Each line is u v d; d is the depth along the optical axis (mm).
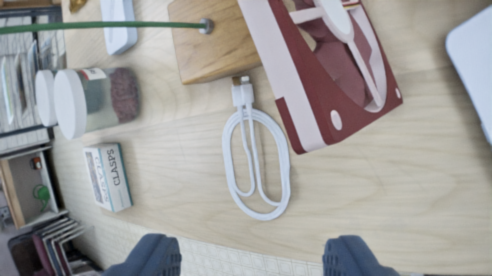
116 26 181
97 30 442
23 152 3325
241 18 221
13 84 2727
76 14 492
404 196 202
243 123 279
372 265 66
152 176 408
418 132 188
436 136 181
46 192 3270
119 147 451
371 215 221
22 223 2871
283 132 260
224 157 307
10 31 129
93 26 169
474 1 146
